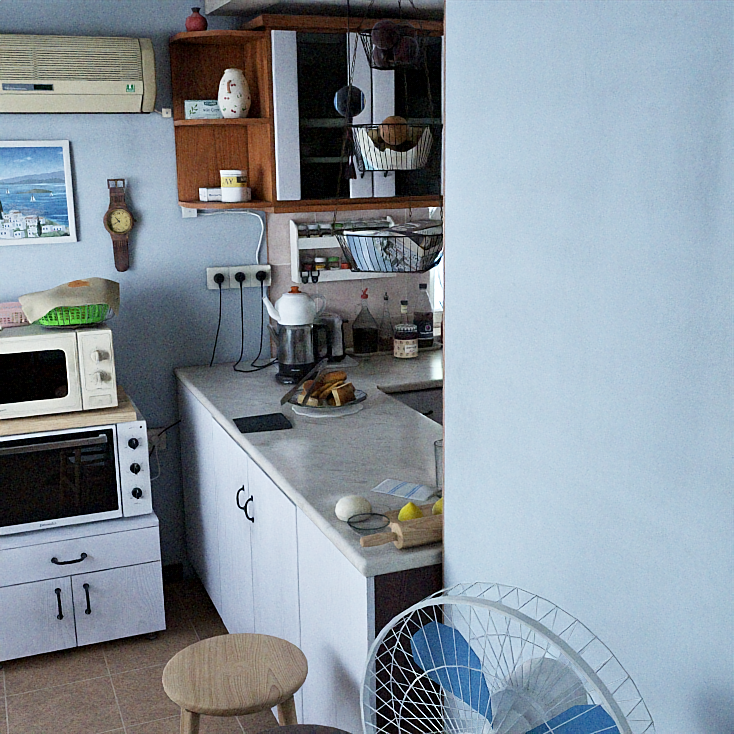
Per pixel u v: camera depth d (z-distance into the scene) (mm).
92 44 3317
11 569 3245
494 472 1806
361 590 2050
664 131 1276
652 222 1317
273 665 2157
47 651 3349
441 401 3625
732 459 1218
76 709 3098
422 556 2051
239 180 3521
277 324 3816
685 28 1221
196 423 3541
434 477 2513
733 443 1214
